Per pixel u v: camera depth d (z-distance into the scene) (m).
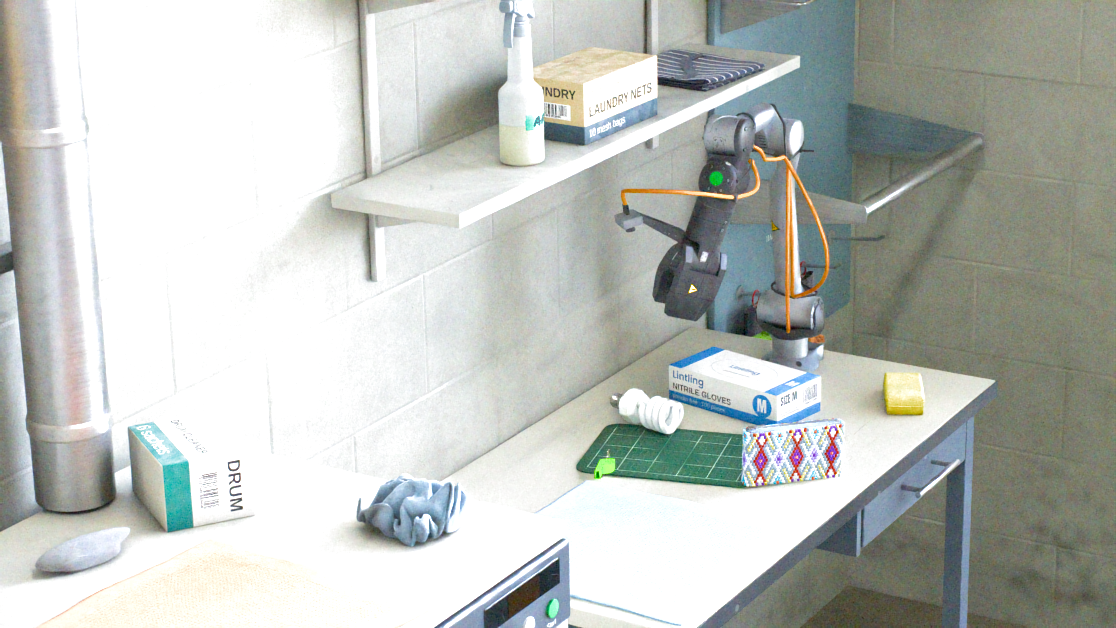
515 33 3.731
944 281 5.299
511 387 4.228
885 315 5.397
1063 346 5.199
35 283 3.038
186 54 3.358
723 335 4.707
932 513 5.478
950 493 4.507
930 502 5.472
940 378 4.469
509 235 4.148
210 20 3.391
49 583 2.948
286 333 3.650
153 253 3.362
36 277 3.035
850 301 5.414
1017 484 5.348
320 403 3.752
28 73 2.951
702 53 4.406
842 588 5.622
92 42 3.193
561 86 3.880
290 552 3.019
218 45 3.414
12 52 2.947
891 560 5.568
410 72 3.823
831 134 5.149
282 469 3.266
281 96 3.552
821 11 5.016
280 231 3.600
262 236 3.565
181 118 3.369
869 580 5.613
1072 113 5.040
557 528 3.078
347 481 3.224
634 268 4.542
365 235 3.787
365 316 3.820
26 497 3.217
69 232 3.025
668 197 4.614
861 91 5.273
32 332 3.063
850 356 4.585
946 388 4.421
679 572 3.708
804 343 4.513
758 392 4.248
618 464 4.107
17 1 2.924
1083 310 5.152
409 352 3.941
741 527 3.858
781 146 4.316
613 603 3.610
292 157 3.596
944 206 5.249
